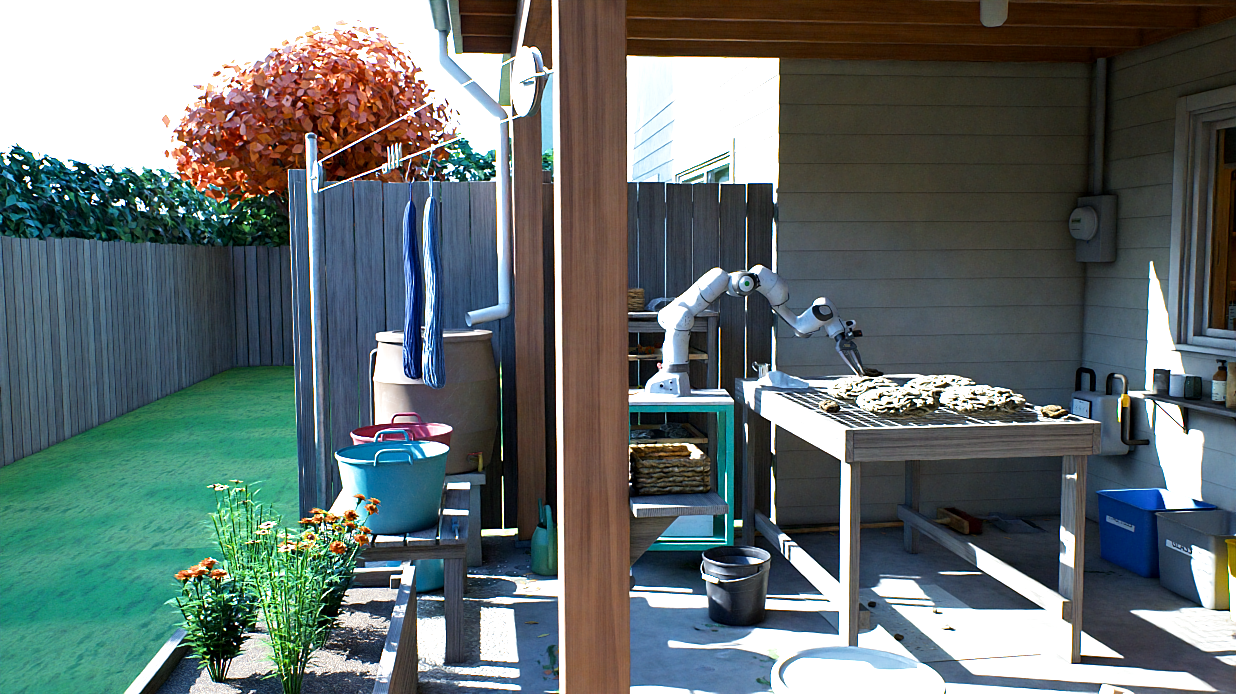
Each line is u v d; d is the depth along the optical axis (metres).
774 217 5.418
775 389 4.455
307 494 5.211
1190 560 4.249
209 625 2.554
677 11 4.354
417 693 3.402
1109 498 4.775
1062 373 5.629
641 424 5.333
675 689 3.419
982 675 3.520
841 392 3.947
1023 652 3.711
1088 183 5.550
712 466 4.935
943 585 4.481
